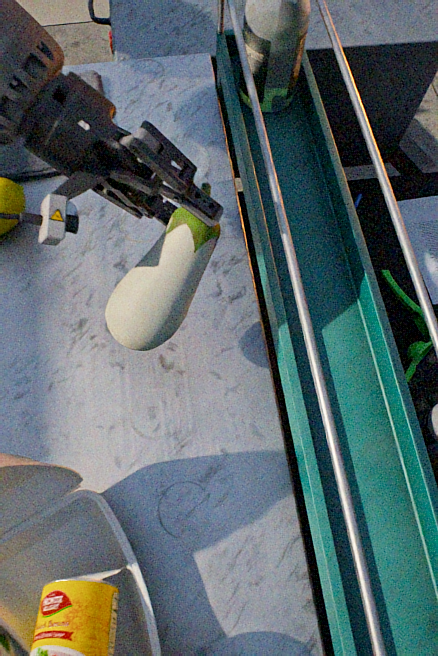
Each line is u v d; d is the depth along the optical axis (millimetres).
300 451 497
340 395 546
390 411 537
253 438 561
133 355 597
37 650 404
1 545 475
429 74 972
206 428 565
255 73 644
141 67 785
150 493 536
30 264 643
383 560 482
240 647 481
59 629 408
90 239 659
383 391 547
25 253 649
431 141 1901
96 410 570
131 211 478
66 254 649
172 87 769
